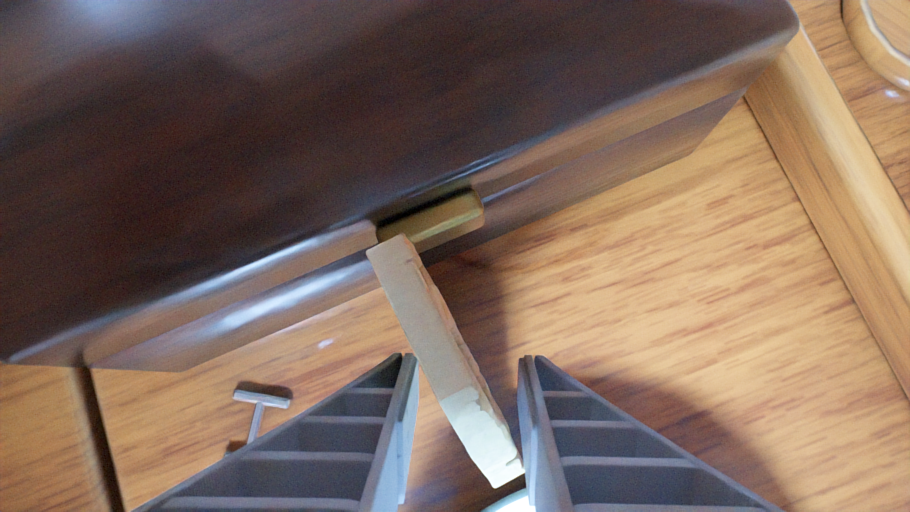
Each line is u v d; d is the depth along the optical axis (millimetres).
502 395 169
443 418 169
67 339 112
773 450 164
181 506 77
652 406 167
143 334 126
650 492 88
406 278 100
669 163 180
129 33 124
